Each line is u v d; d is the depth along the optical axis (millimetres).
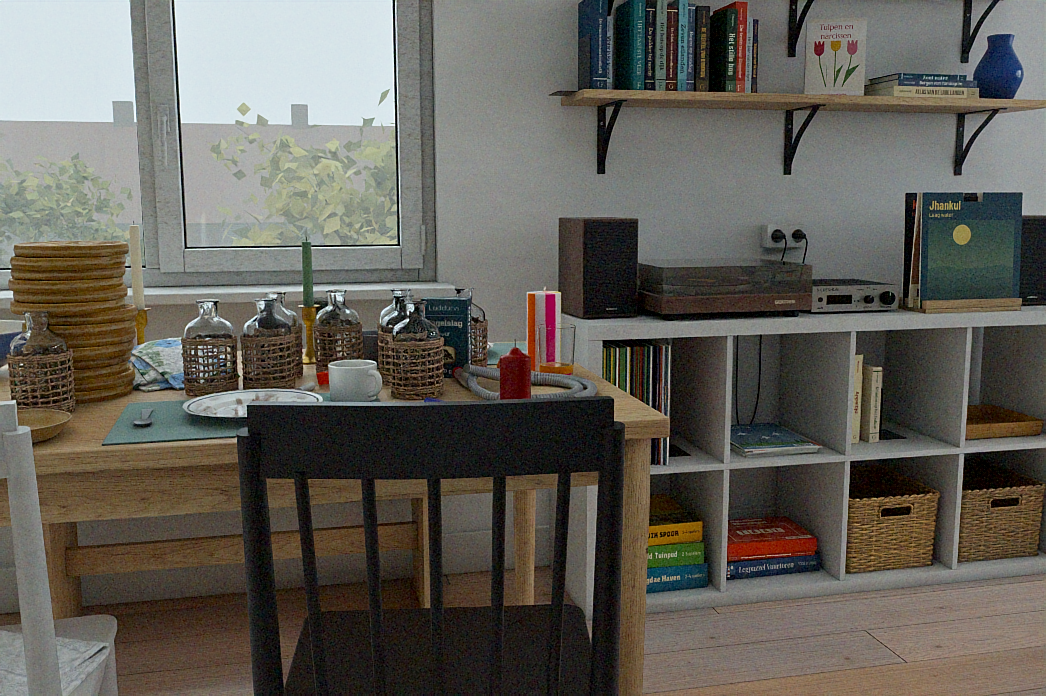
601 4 2546
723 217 2902
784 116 2900
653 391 2550
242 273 2660
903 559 2784
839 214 2986
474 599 2676
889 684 2204
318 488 1428
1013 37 2854
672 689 2184
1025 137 3093
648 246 2862
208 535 2695
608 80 2610
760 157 2902
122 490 1366
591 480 1523
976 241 2701
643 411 1544
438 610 1050
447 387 1743
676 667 2286
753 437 2748
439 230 2719
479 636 1420
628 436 1483
